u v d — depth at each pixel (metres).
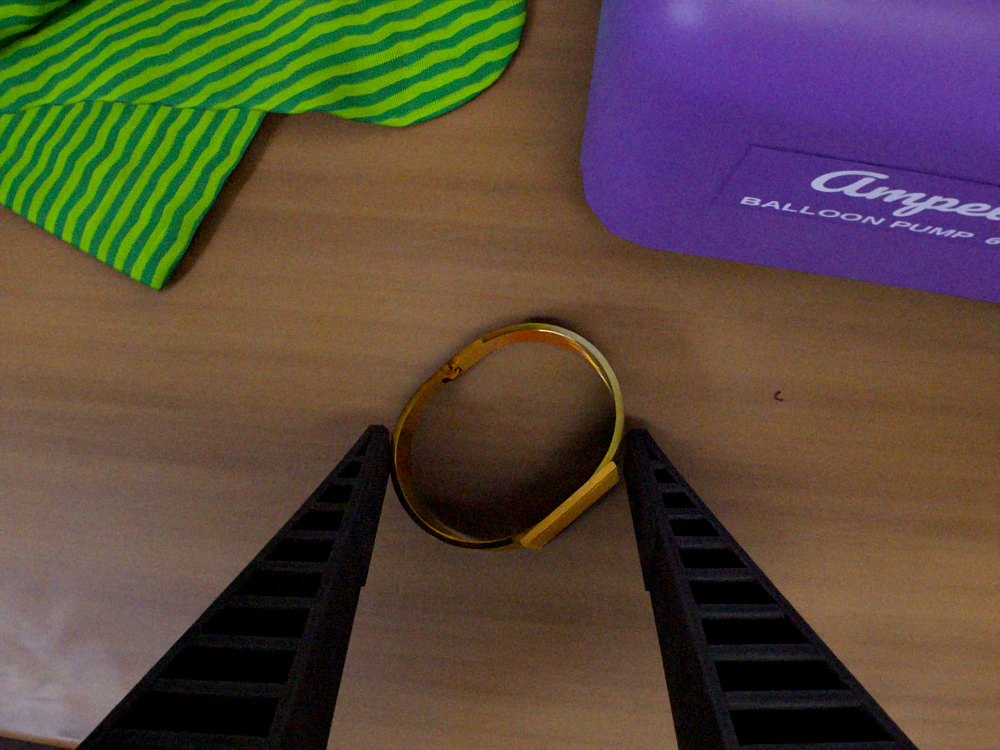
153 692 0.116
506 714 0.203
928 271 0.173
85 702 0.207
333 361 0.214
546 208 0.216
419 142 0.220
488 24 0.220
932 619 0.200
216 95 0.217
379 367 0.214
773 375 0.209
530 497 0.208
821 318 0.210
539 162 0.218
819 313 0.210
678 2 0.105
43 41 0.223
